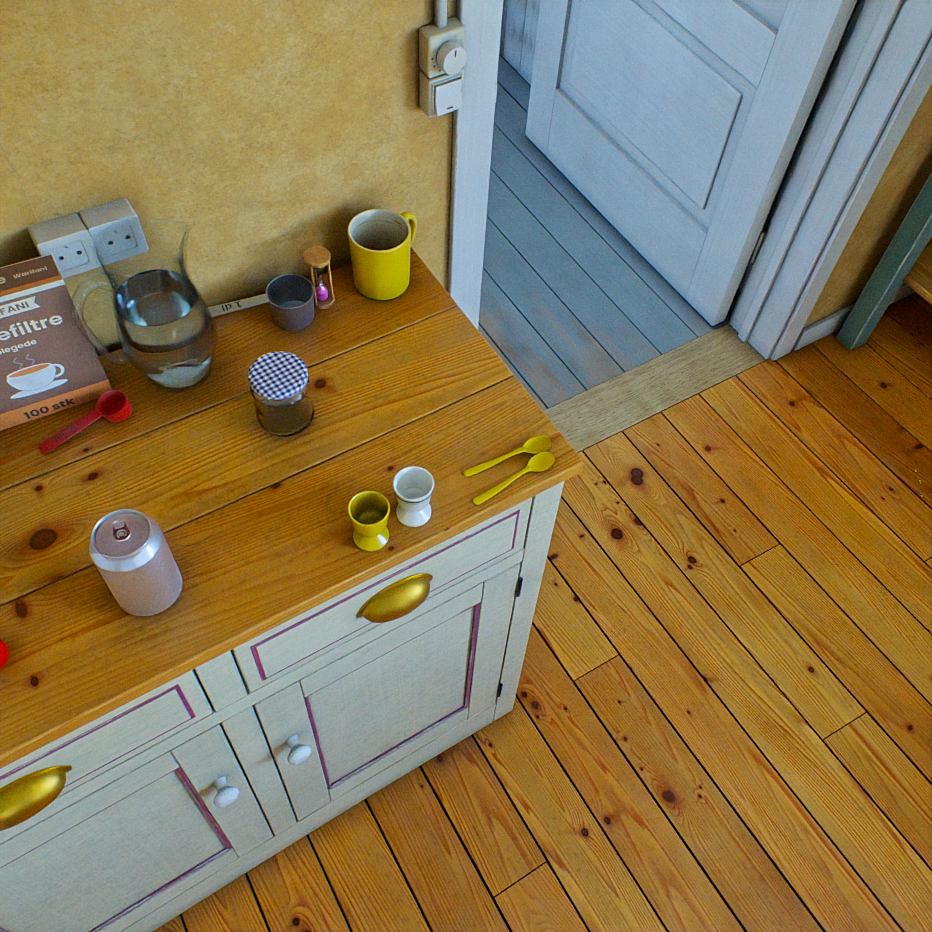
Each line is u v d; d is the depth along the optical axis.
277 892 1.658
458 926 1.638
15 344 1.043
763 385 2.326
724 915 1.667
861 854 1.732
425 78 1.146
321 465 1.116
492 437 1.148
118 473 1.100
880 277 2.222
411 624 1.254
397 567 1.102
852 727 1.858
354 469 1.115
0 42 0.896
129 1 0.925
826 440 2.239
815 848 1.733
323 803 1.626
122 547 0.912
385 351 1.219
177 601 1.013
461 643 1.433
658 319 2.437
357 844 1.702
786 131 1.958
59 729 0.940
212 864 1.540
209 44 0.994
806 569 2.045
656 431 2.237
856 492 2.160
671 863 1.707
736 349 2.386
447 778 1.770
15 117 0.949
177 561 1.039
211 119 1.055
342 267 1.300
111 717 1.003
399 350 1.220
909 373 2.360
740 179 2.121
